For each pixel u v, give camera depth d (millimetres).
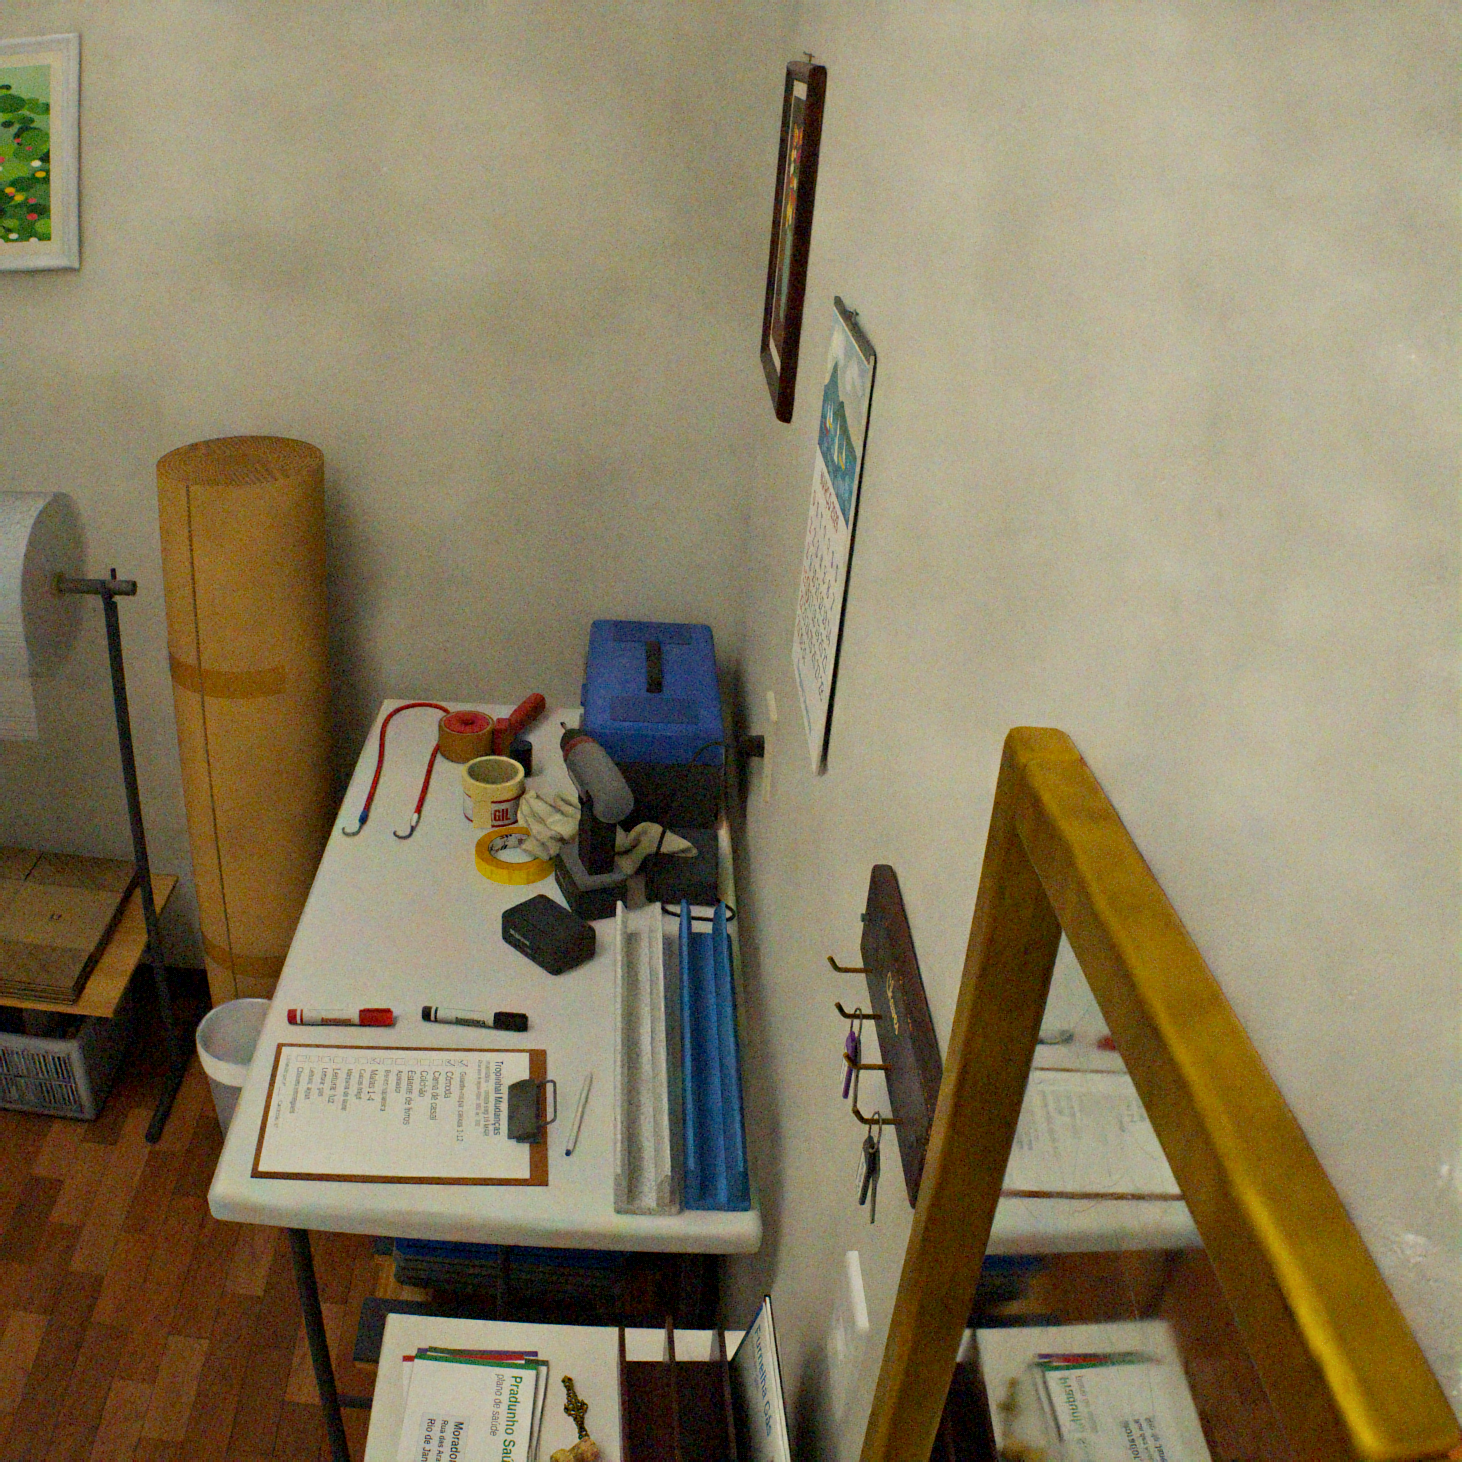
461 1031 1698
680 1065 1684
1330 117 372
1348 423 368
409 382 2258
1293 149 398
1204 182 471
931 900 870
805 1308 1269
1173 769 492
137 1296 2093
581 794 1846
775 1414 1051
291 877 2353
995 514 762
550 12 1996
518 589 2439
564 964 1812
